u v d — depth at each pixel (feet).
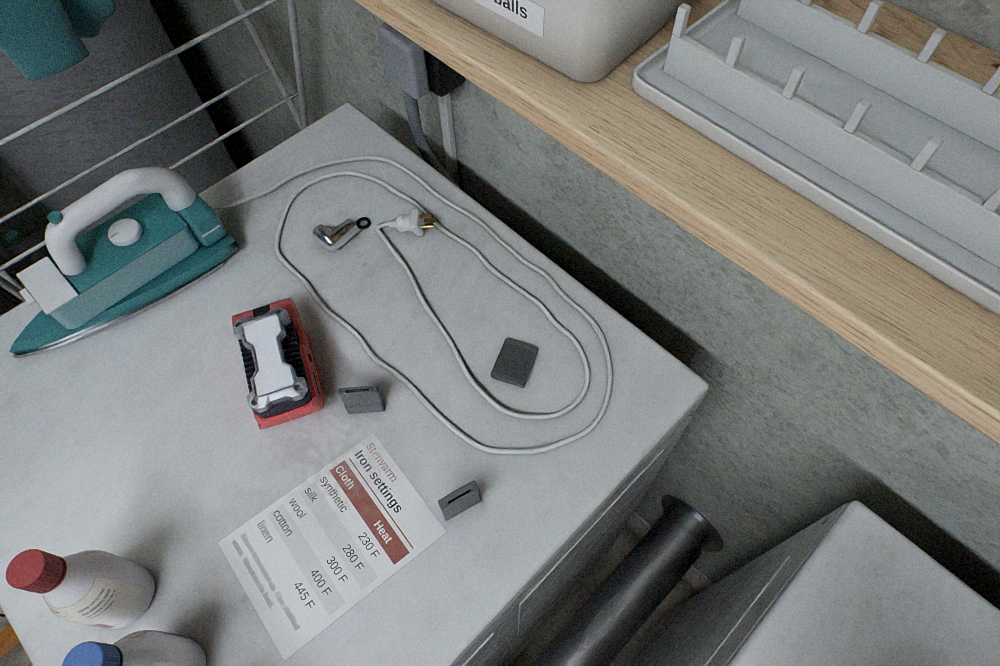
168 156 5.143
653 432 2.381
